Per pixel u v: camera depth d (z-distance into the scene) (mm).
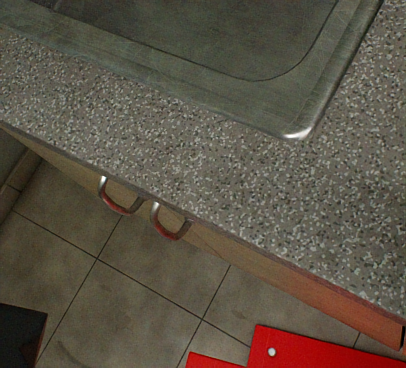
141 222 1532
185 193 507
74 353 1460
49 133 571
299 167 485
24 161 1633
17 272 1587
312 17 731
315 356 1284
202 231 966
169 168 520
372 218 453
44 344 1491
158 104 547
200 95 532
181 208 503
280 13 746
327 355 1277
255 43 742
